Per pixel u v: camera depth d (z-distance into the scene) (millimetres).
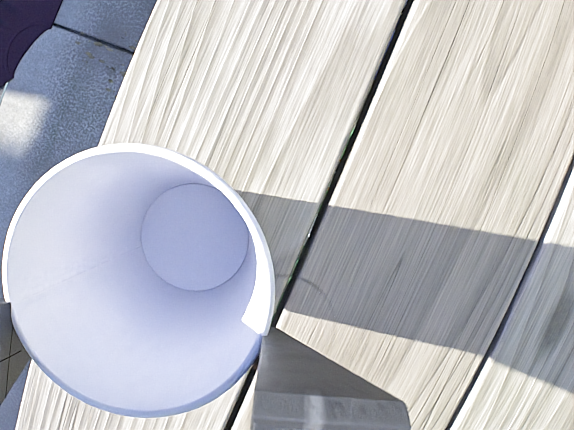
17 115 1039
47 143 1052
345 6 221
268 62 223
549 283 244
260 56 223
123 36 1028
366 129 229
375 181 233
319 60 224
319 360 96
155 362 158
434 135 231
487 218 238
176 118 225
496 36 226
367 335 243
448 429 258
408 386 248
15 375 127
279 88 225
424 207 236
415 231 237
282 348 108
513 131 232
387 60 234
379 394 69
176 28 219
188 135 226
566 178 243
